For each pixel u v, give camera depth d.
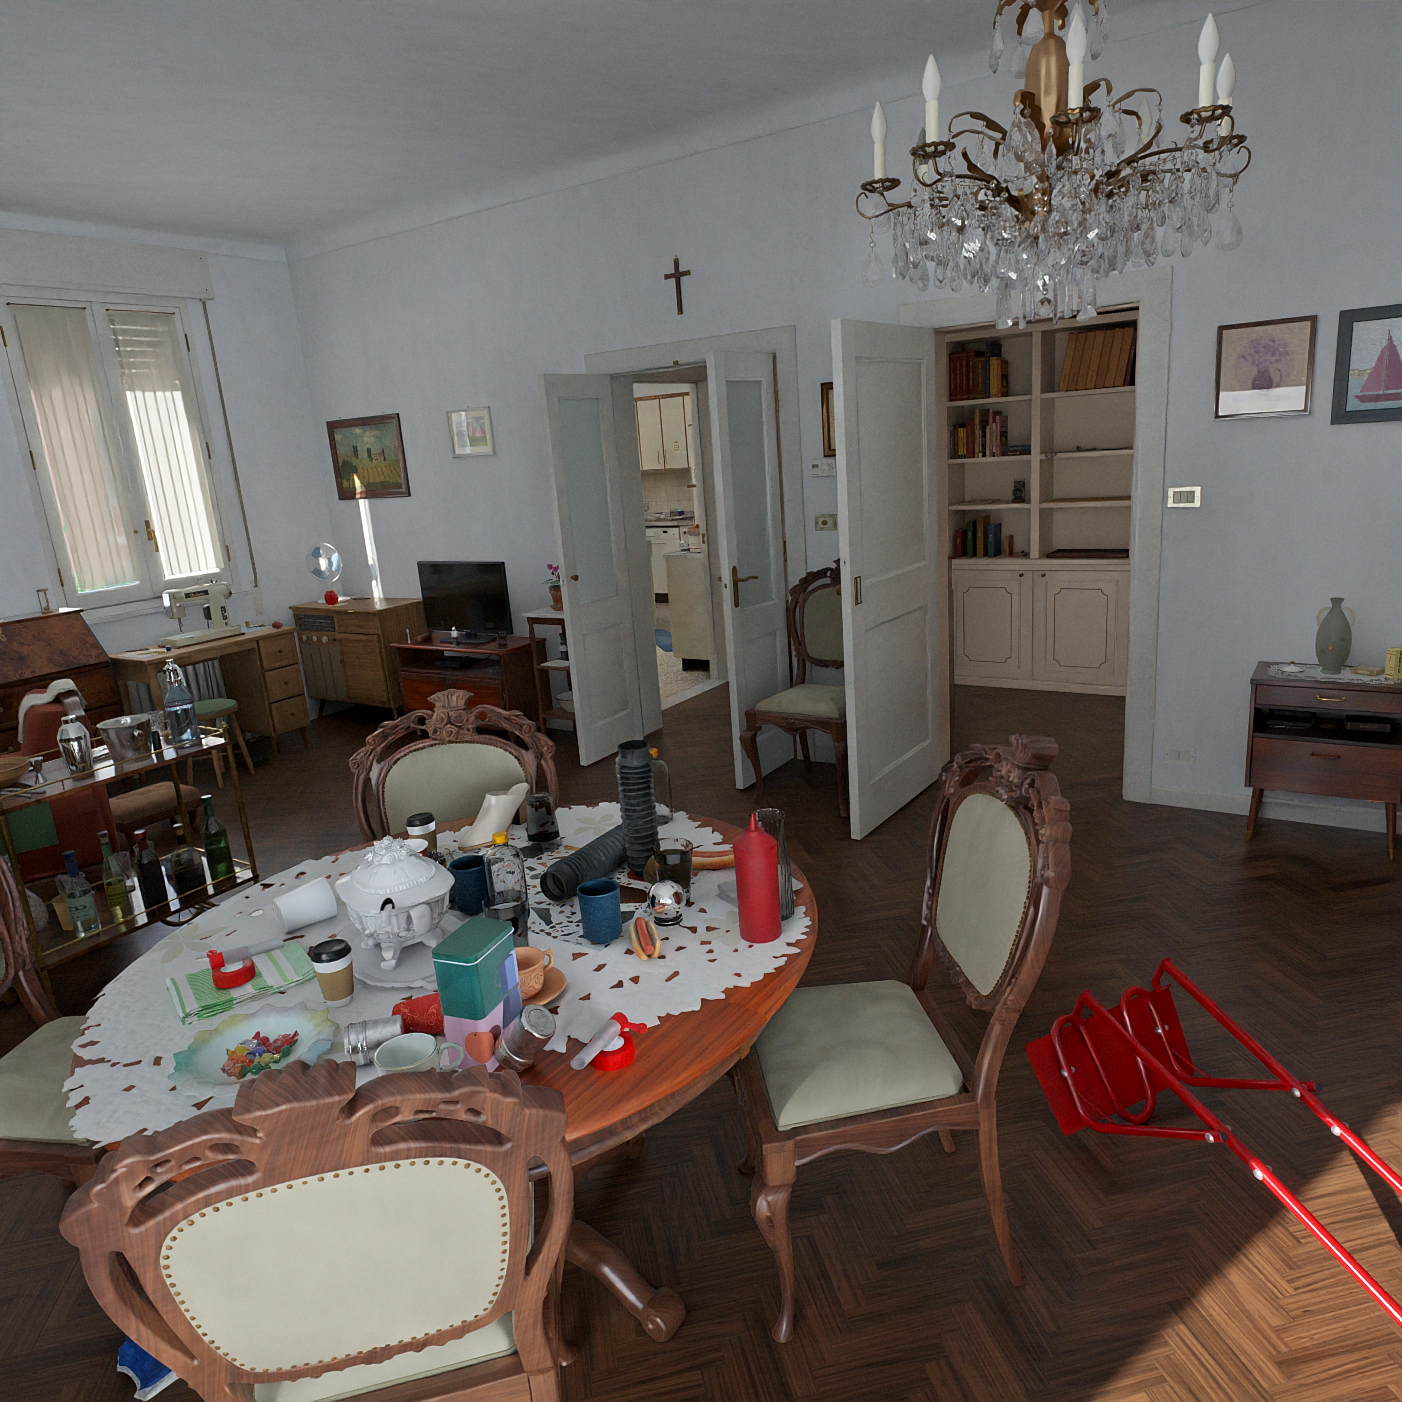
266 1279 1.137
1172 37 3.623
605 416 5.326
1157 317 3.861
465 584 5.960
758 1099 1.908
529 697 5.893
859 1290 2.005
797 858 4.058
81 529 5.585
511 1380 1.373
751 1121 1.905
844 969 3.198
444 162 4.959
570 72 3.904
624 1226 2.215
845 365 3.712
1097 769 4.799
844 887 3.770
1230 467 3.865
